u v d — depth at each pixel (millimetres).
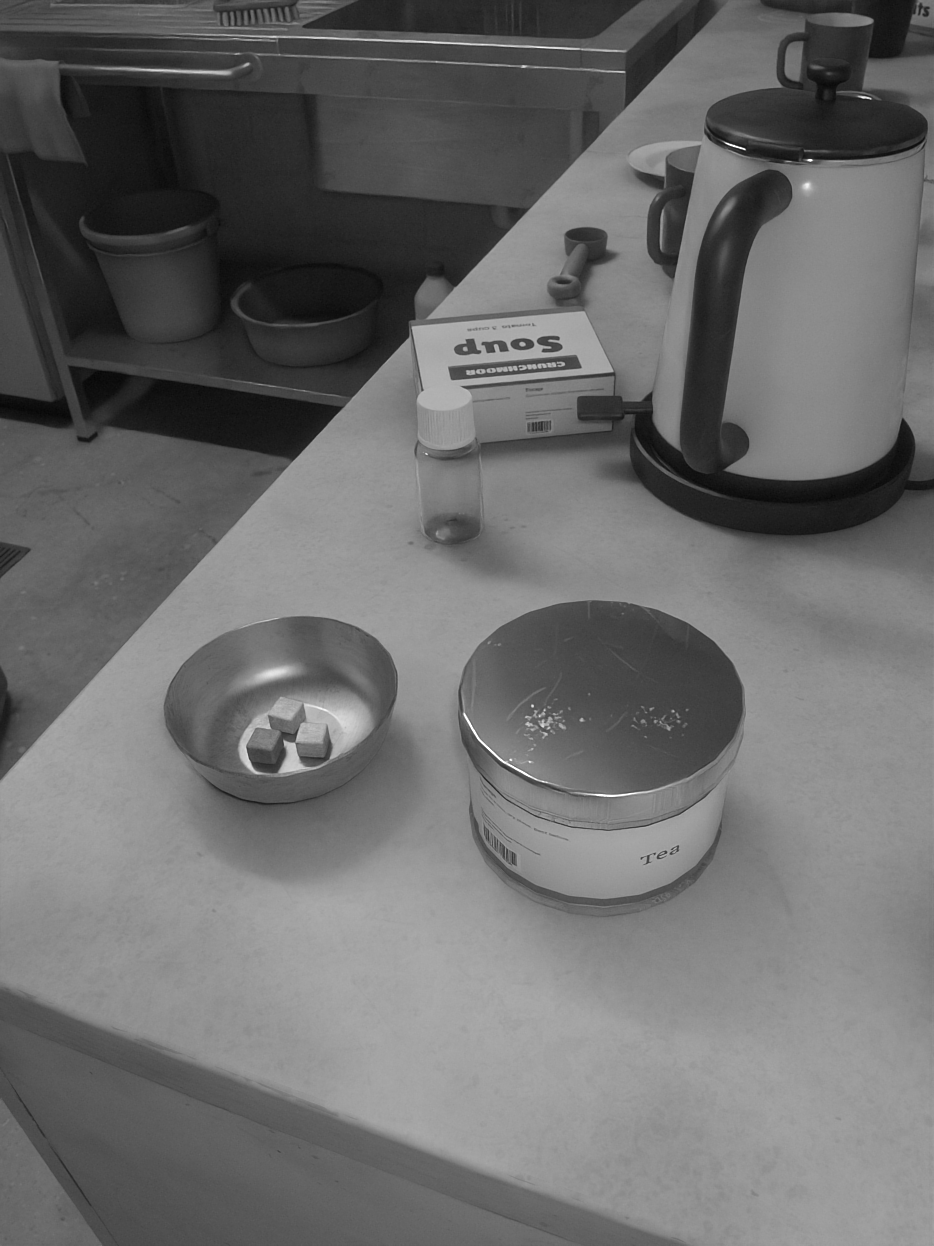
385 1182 428
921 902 457
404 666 584
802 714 545
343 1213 470
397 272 2680
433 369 745
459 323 798
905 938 445
